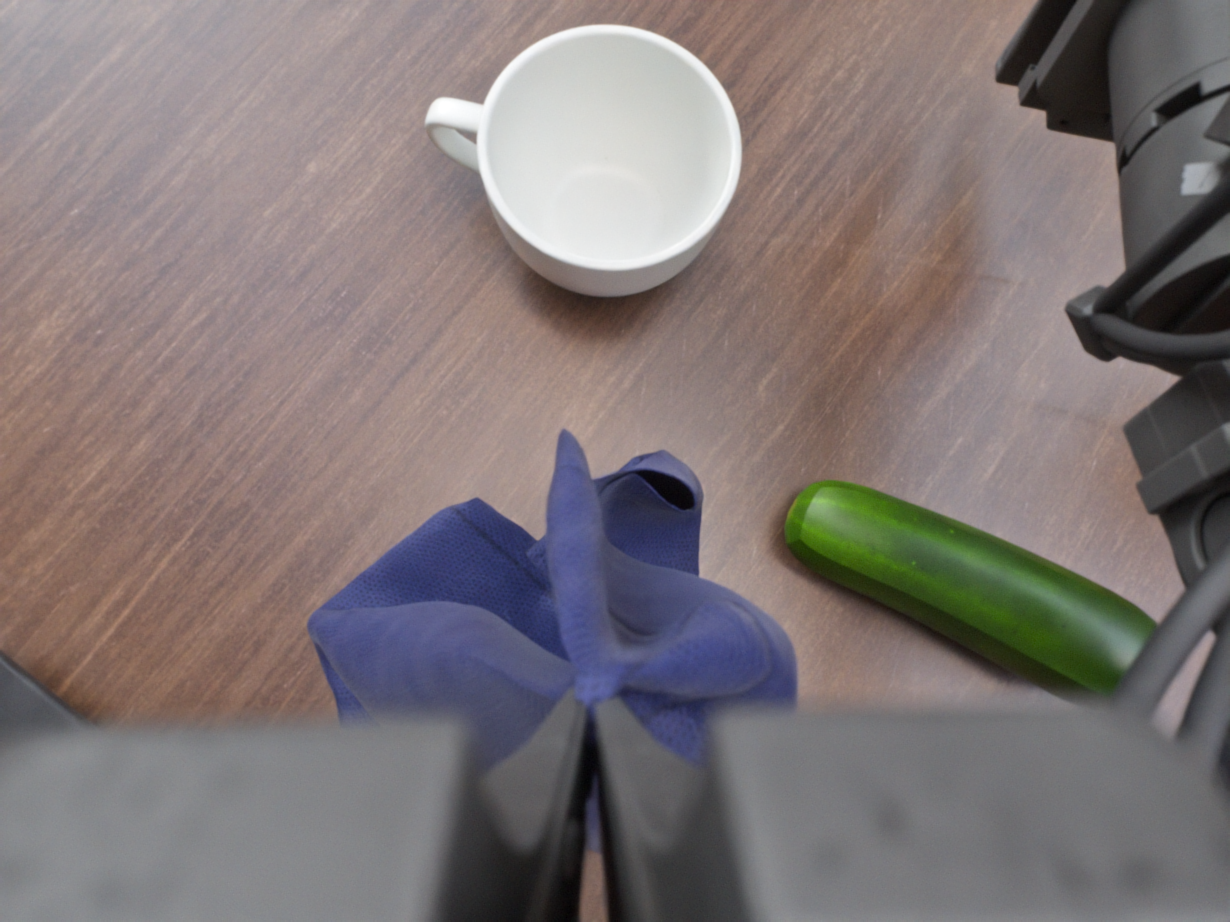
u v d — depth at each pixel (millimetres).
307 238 361
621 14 388
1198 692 119
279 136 368
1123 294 197
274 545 339
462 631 215
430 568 331
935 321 373
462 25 382
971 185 385
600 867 327
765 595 349
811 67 390
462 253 365
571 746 105
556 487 190
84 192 358
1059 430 369
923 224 381
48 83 365
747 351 366
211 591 335
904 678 347
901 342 371
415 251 363
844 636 348
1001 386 370
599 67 329
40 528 335
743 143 382
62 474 339
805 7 395
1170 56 216
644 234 363
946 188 384
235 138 367
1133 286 192
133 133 364
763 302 370
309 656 333
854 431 363
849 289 373
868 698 344
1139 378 375
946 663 349
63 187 358
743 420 360
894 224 380
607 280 306
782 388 364
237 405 348
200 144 365
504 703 179
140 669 328
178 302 353
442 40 381
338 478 345
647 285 321
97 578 333
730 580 349
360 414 350
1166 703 352
